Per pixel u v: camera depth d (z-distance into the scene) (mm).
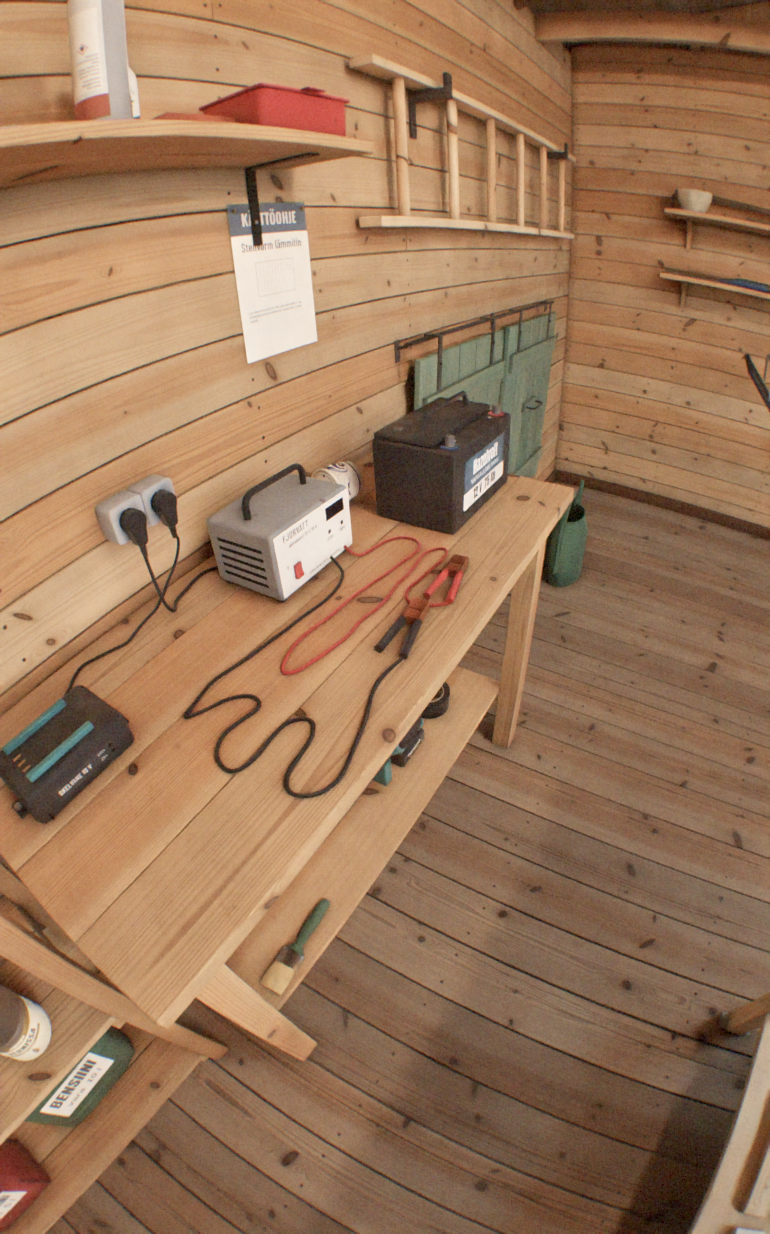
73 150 387
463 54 1045
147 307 706
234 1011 600
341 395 1196
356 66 758
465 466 952
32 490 658
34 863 512
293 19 620
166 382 793
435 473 947
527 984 1085
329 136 619
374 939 1206
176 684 738
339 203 947
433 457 929
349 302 1100
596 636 2030
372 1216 682
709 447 2493
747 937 1075
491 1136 811
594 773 1549
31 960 471
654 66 1468
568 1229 617
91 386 691
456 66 1044
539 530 1013
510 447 2196
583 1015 1006
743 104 1382
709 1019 936
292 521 819
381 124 937
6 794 585
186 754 640
